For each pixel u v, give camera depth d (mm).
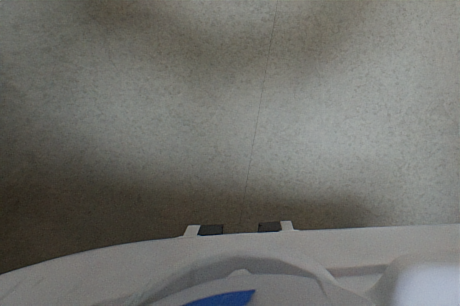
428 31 433
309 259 98
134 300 85
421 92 456
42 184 444
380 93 452
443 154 485
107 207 462
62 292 111
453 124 473
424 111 464
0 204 446
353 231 150
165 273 88
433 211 510
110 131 434
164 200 467
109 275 115
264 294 54
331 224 502
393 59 440
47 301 109
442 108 465
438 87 456
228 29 411
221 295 53
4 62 401
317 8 414
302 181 478
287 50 425
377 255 129
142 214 469
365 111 457
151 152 446
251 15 408
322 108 450
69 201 454
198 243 133
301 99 444
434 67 448
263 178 471
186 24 405
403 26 429
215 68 423
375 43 432
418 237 147
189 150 450
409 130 470
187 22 405
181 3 398
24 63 403
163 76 420
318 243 136
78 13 392
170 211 472
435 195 503
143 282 109
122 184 455
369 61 438
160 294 85
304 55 429
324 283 61
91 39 401
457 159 489
